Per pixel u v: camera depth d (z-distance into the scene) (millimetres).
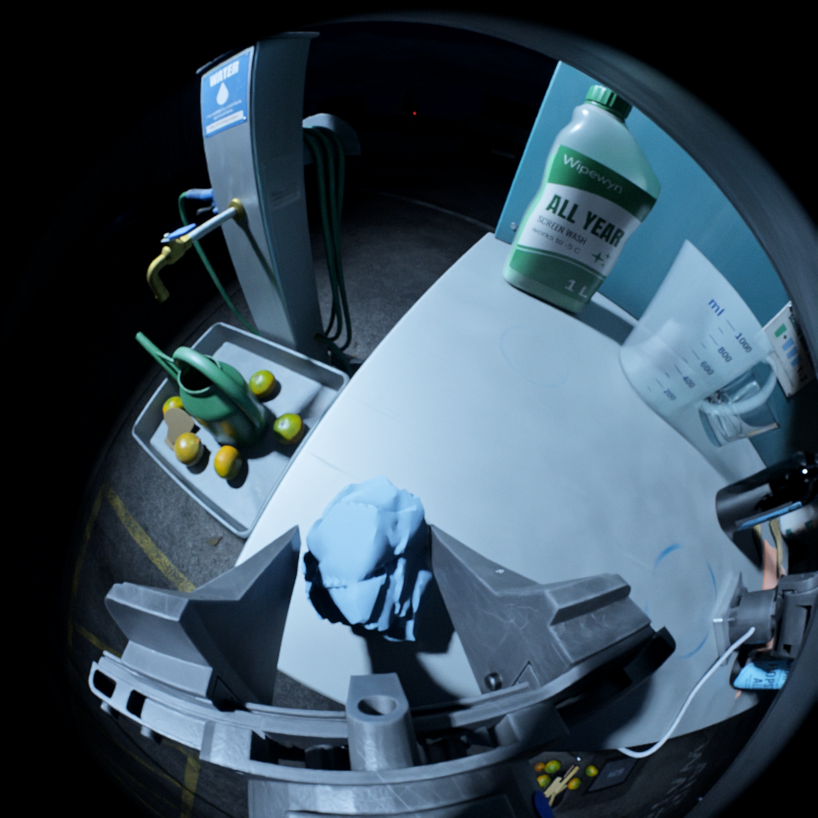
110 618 603
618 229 142
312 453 157
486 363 201
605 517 173
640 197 104
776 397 186
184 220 353
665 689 128
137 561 773
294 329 600
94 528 730
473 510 161
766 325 137
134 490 875
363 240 1737
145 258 1537
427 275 1636
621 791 575
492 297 234
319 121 235
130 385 1037
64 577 520
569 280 210
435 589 142
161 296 260
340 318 703
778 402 187
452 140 6846
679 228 145
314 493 150
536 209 162
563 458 183
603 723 117
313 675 114
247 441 596
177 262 1495
